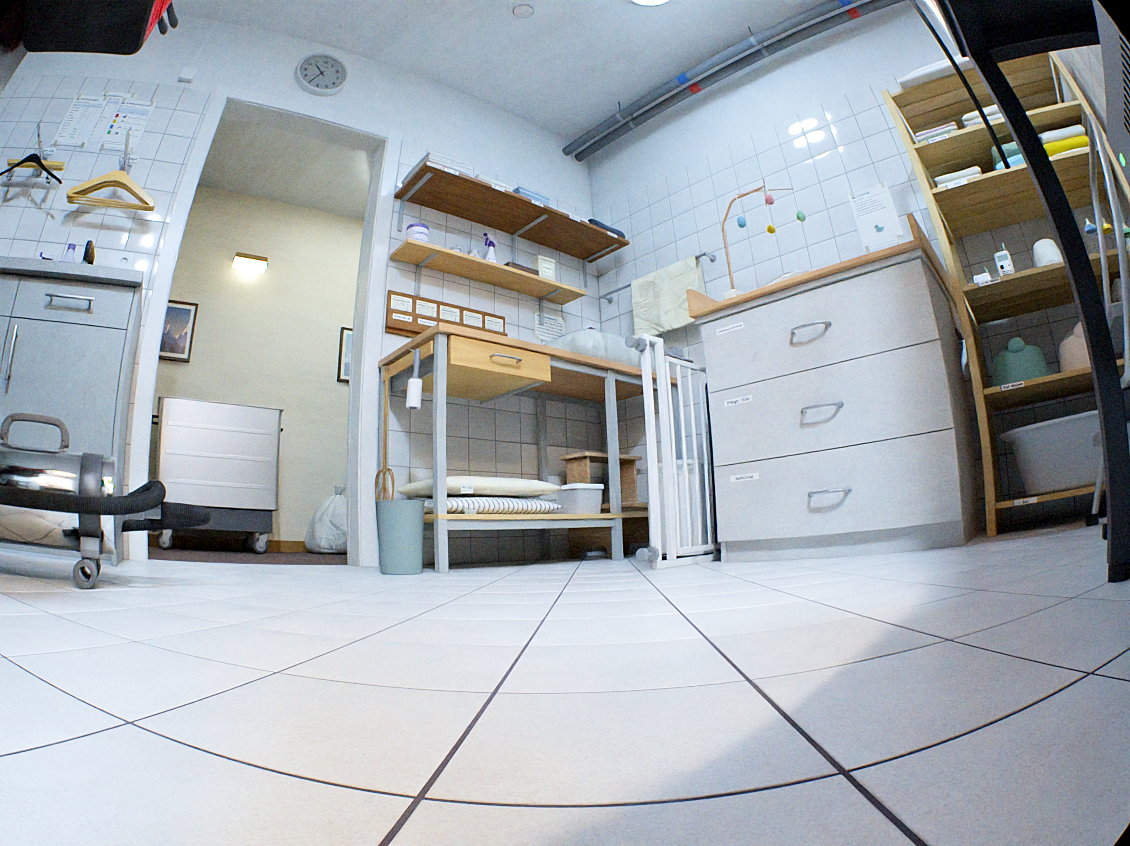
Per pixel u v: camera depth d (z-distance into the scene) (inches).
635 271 124.94
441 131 109.84
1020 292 53.67
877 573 38.76
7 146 45.30
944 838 4.75
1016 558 30.24
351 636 25.45
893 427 55.01
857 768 8.24
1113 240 39.09
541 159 128.69
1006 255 53.09
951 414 49.57
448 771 10.12
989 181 52.28
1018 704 8.19
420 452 97.10
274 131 117.53
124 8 16.58
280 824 6.76
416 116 105.92
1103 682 6.75
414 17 88.93
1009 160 49.39
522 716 14.08
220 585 43.86
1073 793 3.84
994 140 14.34
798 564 56.86
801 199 93.11
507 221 112.15
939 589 26.00
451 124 111.90
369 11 84.84
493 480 85.44
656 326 114.02
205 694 13.07
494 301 112.66
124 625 20.11
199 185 131.92
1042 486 48.39
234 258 138.00
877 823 5.95
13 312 41.09
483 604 39.81
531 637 26.59
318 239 158.55
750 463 69.37
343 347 159.99
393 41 95.12
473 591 49.82
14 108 44.40
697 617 29.53
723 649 20.89
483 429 106.47
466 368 81.19
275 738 10.81
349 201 157.26
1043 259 50.03
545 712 14.42
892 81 75.68
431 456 98.41
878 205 80.83
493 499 85.05
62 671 10.99
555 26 95.31
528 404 114.41
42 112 49.76
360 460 89.18
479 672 19.25
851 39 81.37
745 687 15.22
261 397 142.01
